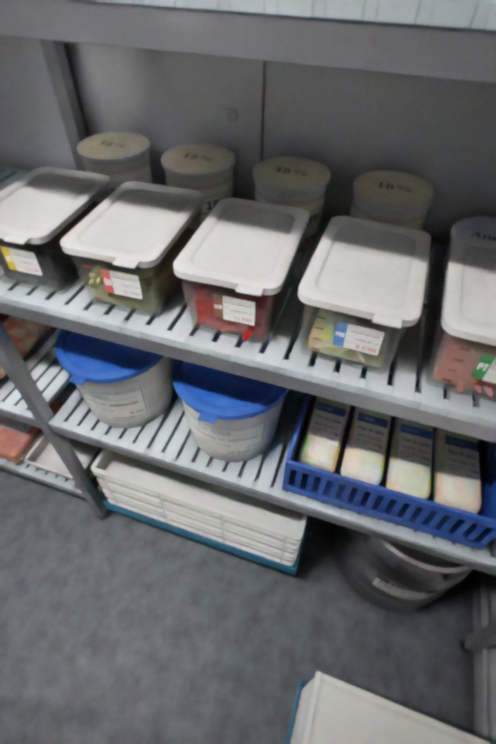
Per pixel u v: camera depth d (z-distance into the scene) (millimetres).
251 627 1234
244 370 634
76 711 1104
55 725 1085
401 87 682
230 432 836
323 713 818
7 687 1136
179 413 1034
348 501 880
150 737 1071
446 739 794
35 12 375
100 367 861
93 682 1145
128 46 370
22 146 998
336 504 869
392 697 1129
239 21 331
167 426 1008
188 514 1174
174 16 343
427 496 838
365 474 854
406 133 725
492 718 1038
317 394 619
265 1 316
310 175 727
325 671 1165
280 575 1329
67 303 697
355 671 1166
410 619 1251
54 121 925
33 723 1087
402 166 764
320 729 802
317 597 1288
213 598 1284
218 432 843
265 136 804
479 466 910
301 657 1186
